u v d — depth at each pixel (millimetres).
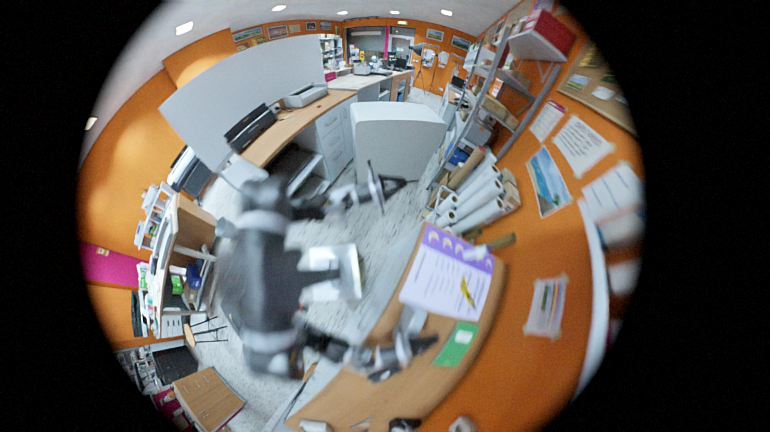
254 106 823
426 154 1237
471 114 639
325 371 369
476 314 314
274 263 155
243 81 540
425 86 3462
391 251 1007
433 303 366
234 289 105
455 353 238
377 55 2820
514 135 486
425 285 398
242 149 700
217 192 1706
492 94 796
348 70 2326
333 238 1377
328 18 1333
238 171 1572
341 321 1014
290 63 798
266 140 739
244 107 731
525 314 141
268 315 105
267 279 130
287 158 1114
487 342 222
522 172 438
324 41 2250
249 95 696
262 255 134
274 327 117
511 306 238
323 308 1069
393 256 808
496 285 352
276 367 74
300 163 1075
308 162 1132
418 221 1381
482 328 273
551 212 187
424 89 3458
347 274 793
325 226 1433
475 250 361
